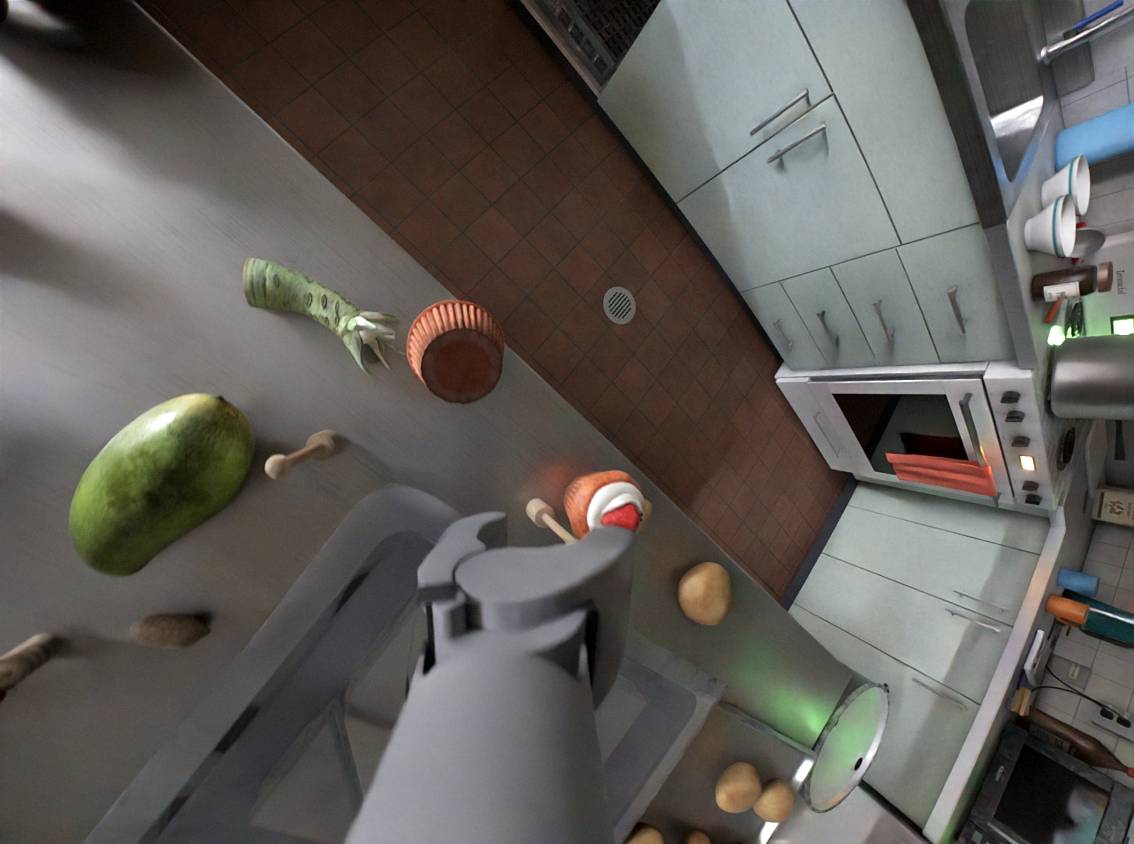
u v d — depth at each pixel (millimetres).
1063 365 891
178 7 780
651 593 404
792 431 1833
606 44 1120
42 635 203
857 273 1060
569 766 75
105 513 178
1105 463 1422
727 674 474
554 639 117
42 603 204
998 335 913
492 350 237
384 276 272
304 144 927
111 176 200
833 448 1707
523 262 1209
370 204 1011
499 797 63
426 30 1012
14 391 191
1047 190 769
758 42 761
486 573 136
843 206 935
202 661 243
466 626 121
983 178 671
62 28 182
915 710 1224
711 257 1496
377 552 238
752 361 1669
